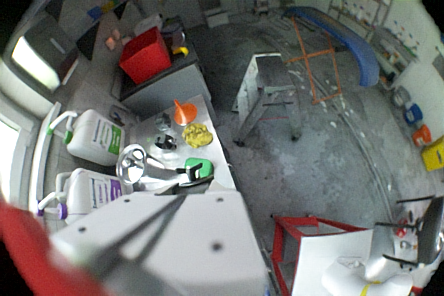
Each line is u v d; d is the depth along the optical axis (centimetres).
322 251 41.0
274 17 248.2
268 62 87.3
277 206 121.7
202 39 245.3
